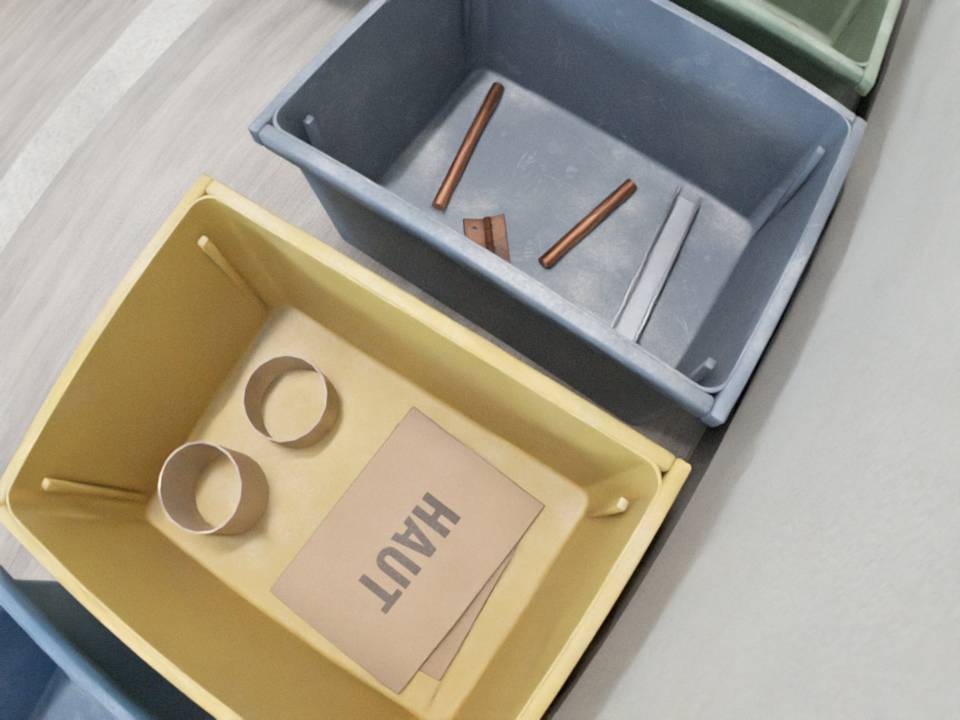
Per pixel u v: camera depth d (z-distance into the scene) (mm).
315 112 503
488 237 648
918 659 148
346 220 575
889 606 178
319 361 627
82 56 733
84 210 675
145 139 695
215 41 729
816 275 506
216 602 518
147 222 669
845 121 462
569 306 423
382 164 657
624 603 498
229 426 613
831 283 451
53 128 704
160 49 729
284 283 565
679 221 659
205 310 530
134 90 714
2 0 770
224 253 512
